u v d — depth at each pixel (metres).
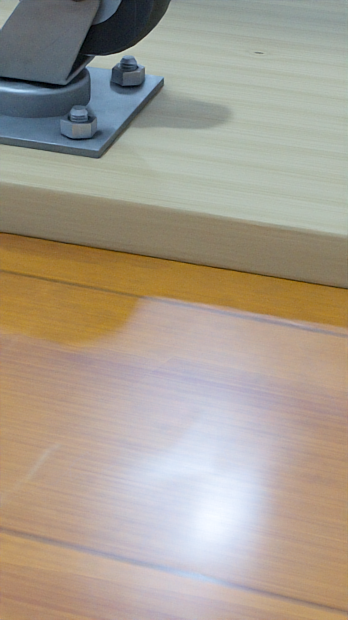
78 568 0.304
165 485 0.331
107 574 0.303
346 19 0.577
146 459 0.340
